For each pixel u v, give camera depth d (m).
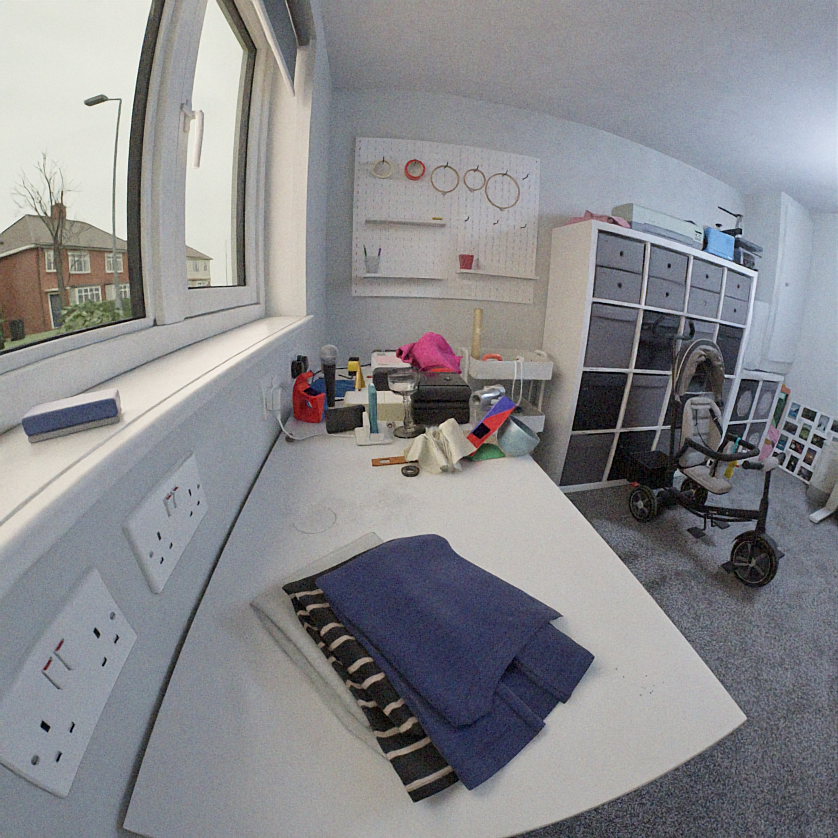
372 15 0.815
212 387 0.378
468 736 0.209
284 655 0.283
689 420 1.364
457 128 1.495
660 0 0.517
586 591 0.369
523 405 1.980
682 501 1.502
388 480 0.615
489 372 1.593
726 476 1.365
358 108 1.396
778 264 1.649
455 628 0.296
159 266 0.484
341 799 0.163
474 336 1.711
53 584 0.140
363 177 1.519
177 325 0.560
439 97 1.420
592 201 1.711
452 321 1.866
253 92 0.782
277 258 1.092
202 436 0.400
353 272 1.684
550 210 1.709
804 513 1.453
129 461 0.215
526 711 0.227
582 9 0.671
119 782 0.124
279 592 0.339
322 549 0.438
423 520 0.510
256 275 1.055
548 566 0.415
